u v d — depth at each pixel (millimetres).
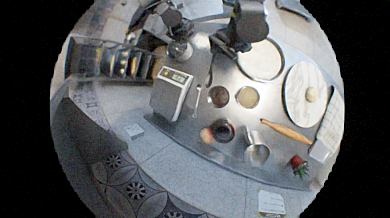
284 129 276
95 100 478
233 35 160
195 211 168
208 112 454
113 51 769
